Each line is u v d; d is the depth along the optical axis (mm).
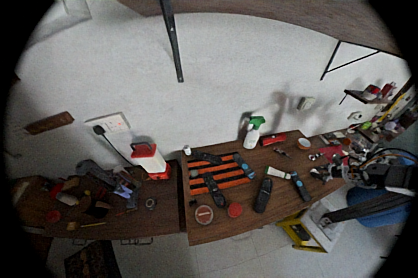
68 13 115
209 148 650
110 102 353
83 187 535
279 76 425
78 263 607
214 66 356
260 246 907
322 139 830
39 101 247
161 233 418
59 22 121
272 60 370
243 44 317
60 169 521
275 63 380
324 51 356
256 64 374
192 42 289
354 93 508
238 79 408
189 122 514
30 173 463
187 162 586
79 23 169
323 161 558
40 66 187
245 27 279
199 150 641
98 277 577
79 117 350
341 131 922
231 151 632
